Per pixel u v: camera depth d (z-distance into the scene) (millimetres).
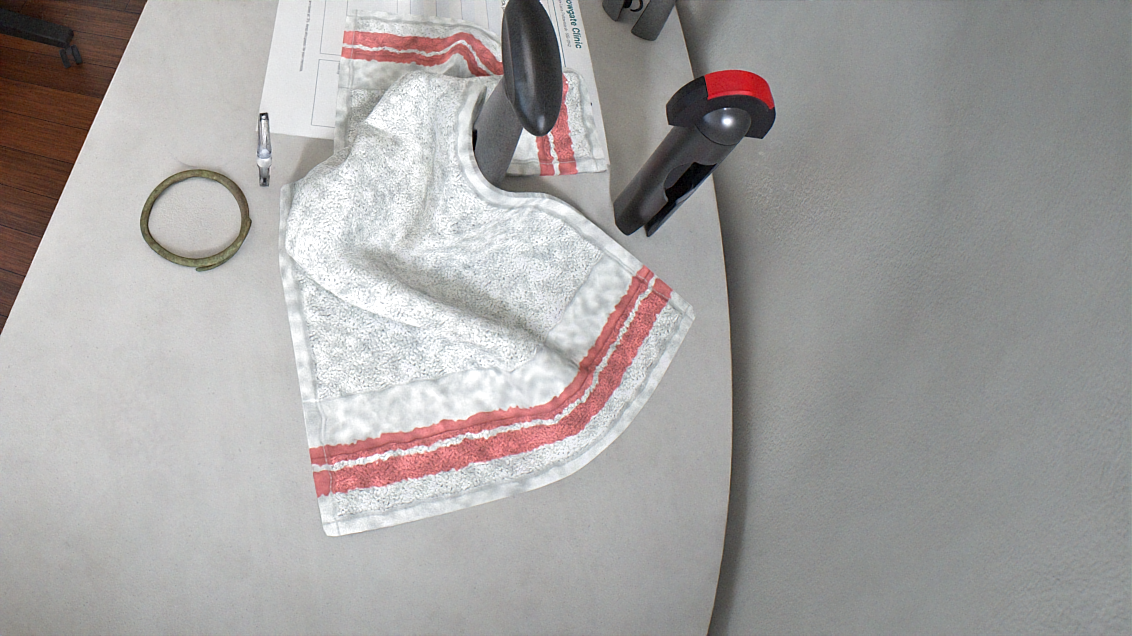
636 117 474
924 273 187
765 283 340
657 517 275
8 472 349
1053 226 93
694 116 322
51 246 458
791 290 308
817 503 195
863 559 127
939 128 202
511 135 332
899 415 163
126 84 553
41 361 400
